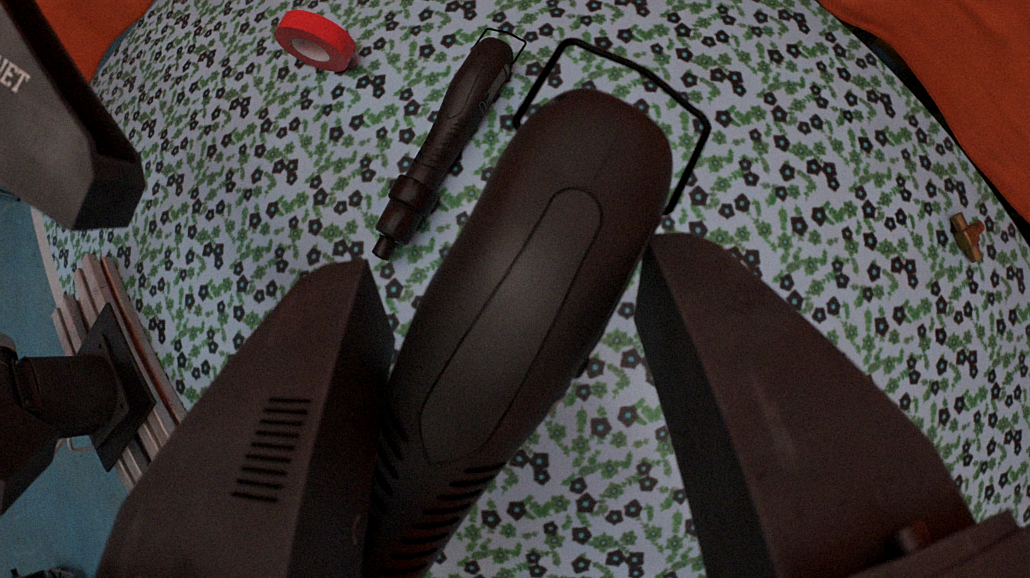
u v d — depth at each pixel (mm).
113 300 380
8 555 1371
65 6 372
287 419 63
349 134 382
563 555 320
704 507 64
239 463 57
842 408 56
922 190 304
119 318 373
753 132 333
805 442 53
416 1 390
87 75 459
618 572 312
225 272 387
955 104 284
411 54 383
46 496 1332
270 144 395
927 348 292
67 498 1305
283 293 375
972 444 273
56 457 1333
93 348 350
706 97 341
